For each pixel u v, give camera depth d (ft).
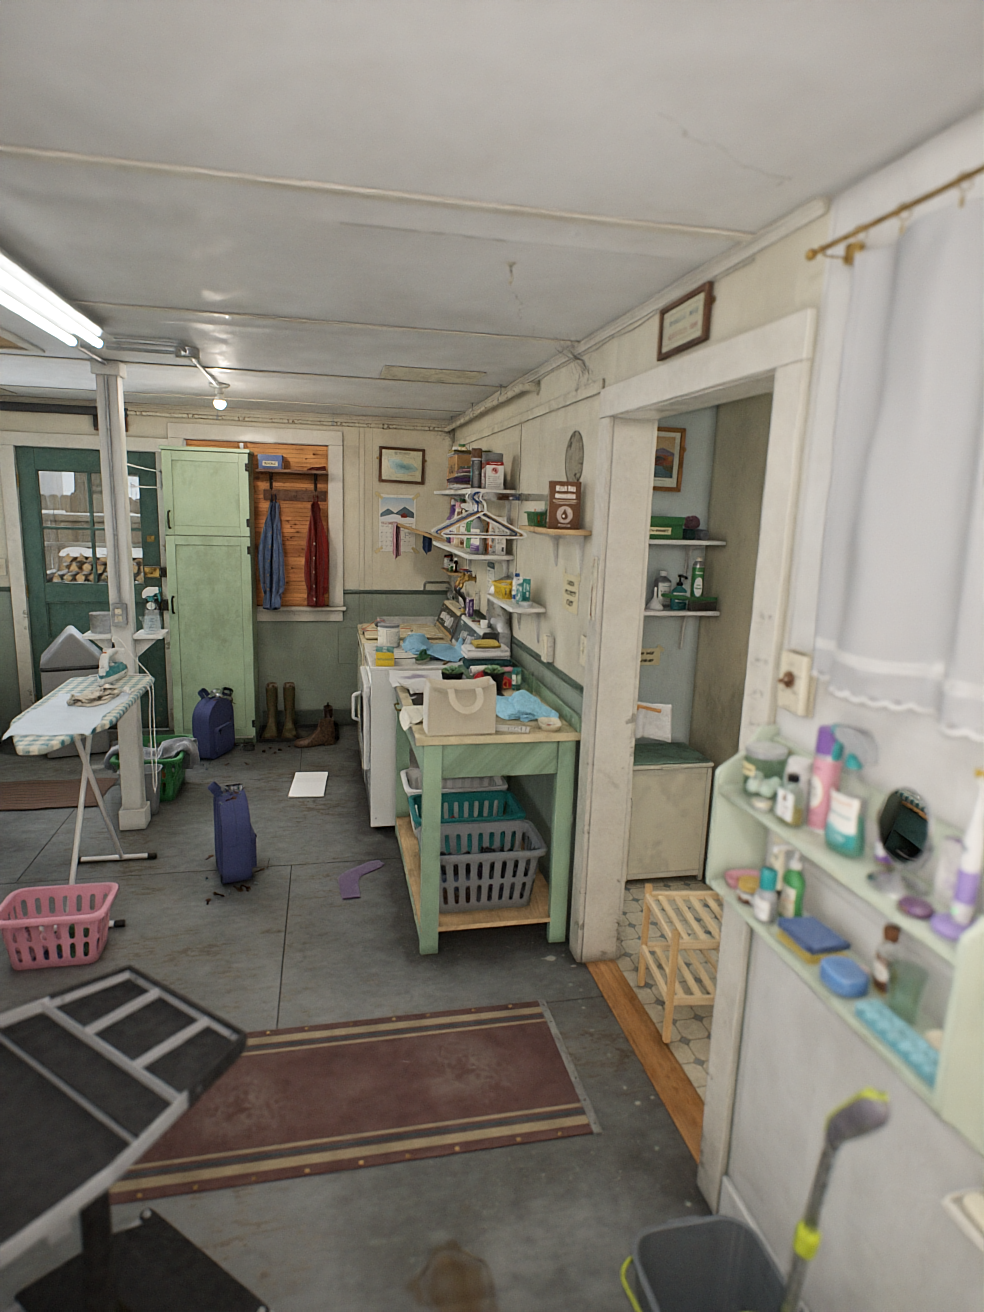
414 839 12.472
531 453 12.073
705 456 12.022
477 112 4.017
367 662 14.224
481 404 15.555
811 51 3.397
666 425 11.794
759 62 3.492
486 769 9.678
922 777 4.209
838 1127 3.450
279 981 9.316
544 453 11.361
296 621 19.251
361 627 17.009
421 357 10.878
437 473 19.271
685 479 12.026
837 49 3.377
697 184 4.815
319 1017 8.692
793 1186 5.417
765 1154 5.761
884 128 4.050
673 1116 7.424
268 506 18.586
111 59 3.640
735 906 5.319
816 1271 5.171
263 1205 6.371
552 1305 5.651
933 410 3.770
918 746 4.236
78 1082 4.500
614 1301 5.694
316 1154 6.863
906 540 3.930
